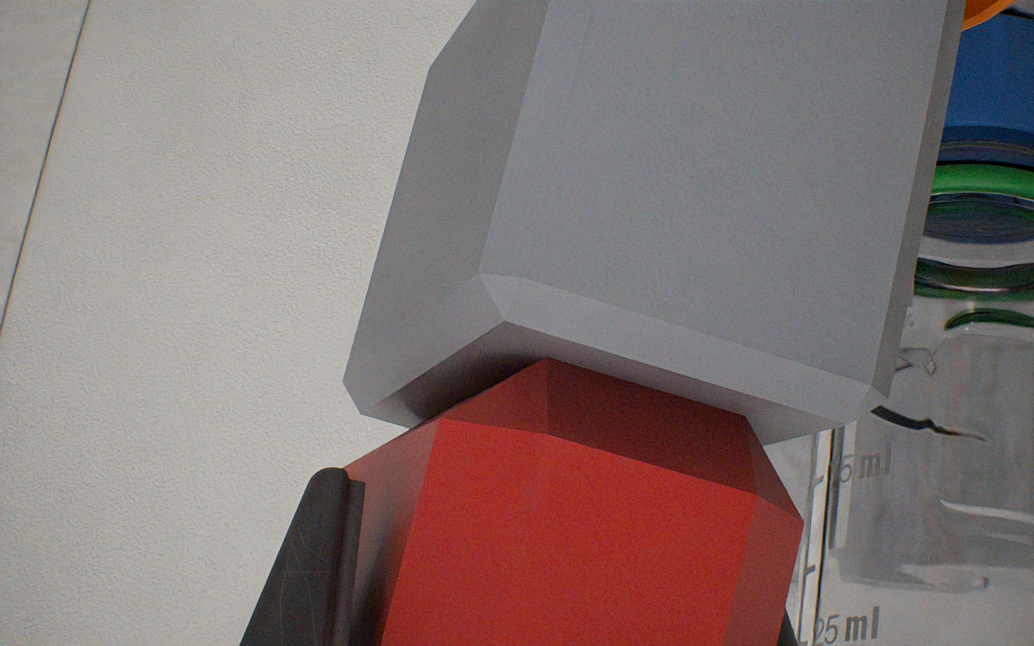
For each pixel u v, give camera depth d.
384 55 0.657
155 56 0.681
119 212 0.656
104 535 0.605
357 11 0.668
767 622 0.106
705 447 0.105
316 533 0.106
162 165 0.660
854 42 0.105
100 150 0.669
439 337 0.114
